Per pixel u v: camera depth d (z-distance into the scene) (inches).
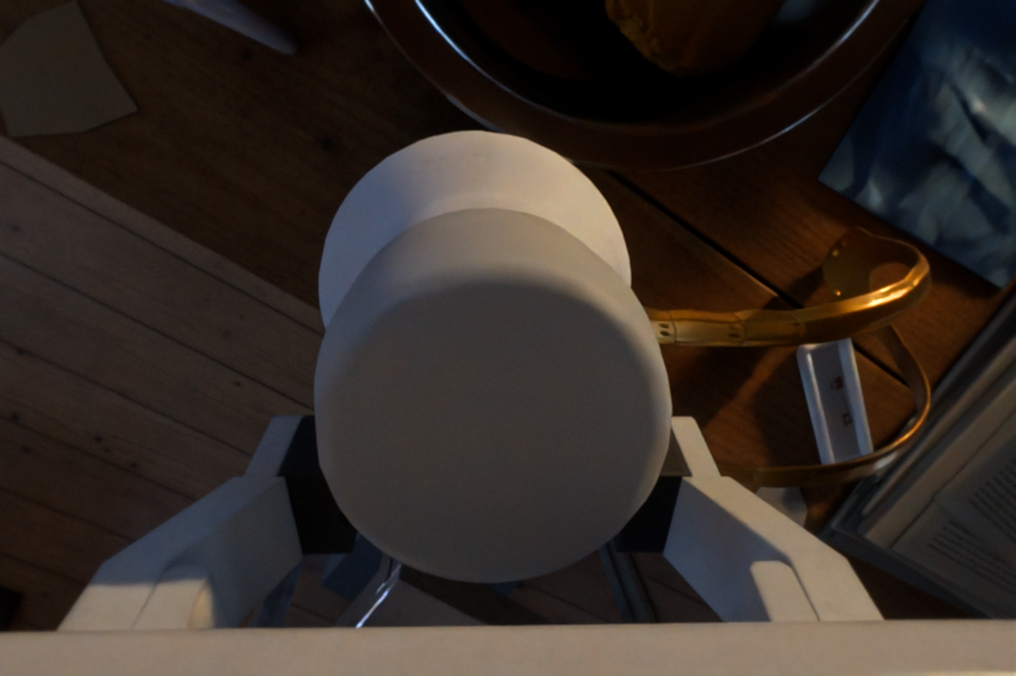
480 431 2.87
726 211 11.68
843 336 7.32
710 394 13.01
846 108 11.24
